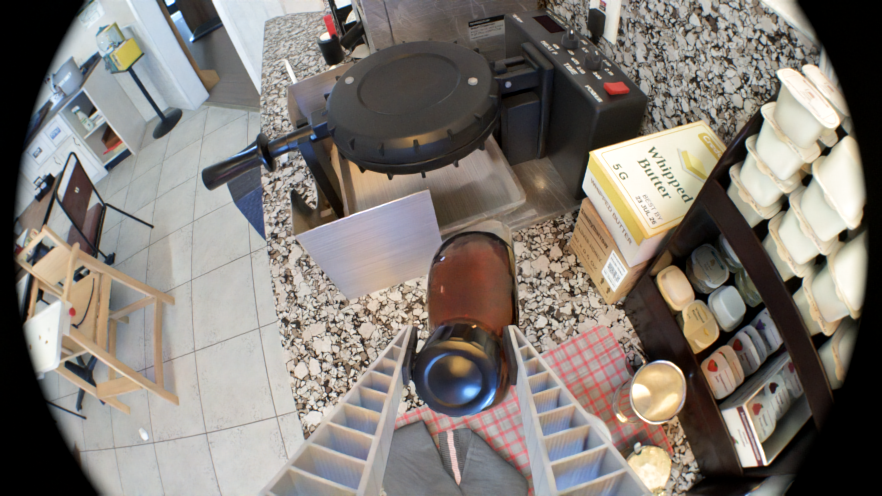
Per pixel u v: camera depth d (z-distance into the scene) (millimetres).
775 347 304
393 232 417
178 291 1653
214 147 2202
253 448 1227
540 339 454
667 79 433
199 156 2187
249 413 1306
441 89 412
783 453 204
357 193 578
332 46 605
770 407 258
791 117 145
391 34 539
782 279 182
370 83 437
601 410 395
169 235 1864
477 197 545
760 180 194
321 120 420
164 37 1956
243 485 1142
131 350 1501
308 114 574
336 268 440
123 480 1108
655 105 485
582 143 436
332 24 569
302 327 501
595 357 430
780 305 185
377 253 441
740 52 285
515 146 532
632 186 352
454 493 363
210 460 1198
